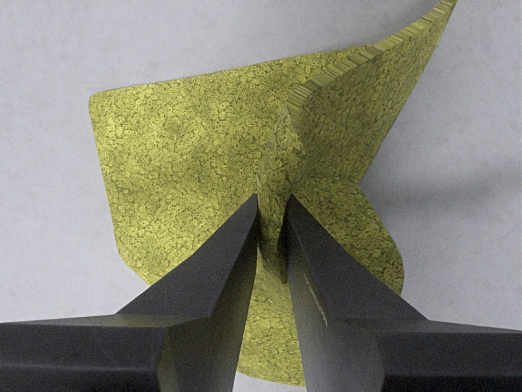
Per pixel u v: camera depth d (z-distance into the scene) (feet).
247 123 0.635
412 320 0.234
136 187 0.670
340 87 0.392
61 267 0.707
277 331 0.569
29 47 0.661
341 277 0.278
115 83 0.664
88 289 0.710
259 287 0.522
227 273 0.281
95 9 0.650
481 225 0.675
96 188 0.687
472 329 0.186
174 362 0.187
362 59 0.396
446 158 0.663
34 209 0.695
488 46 0.639
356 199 0.465
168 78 0.660
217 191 0.656
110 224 0.694
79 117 0.673
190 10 0.646
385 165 0.668
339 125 0.440
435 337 0.169
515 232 0.675
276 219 0.375
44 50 0.661
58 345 0.165
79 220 0.695
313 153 0.443
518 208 0.670
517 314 0.693
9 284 0.714
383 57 0.415
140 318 0.215
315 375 0.298
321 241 0.322
